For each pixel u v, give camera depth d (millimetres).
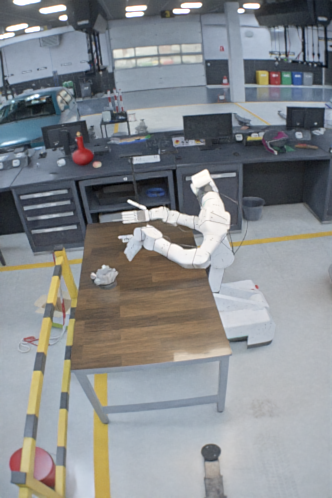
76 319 2182
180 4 9652
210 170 3761
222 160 3703
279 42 14171
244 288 2810
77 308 2269
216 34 13882
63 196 3803
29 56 13719
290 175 4559
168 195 4116
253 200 4590
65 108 7341
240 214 4117
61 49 13731
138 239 2079
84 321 2163
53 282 2231
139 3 8714
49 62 14038
